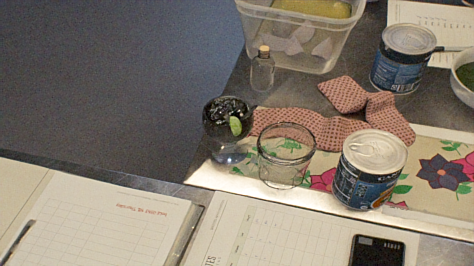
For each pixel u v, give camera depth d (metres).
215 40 2.471
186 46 2.443
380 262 0.819
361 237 0.845
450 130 0.999
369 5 1.227
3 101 2.225
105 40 2.463
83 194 0.880
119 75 2.325
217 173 0.934
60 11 2.589
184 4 2.631
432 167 0.945
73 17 2.562
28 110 2.195
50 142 2.094
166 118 2.176
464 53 1.032
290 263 0.827
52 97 2.241
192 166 0.943
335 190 0.896
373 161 0.818
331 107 1.032
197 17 2.571
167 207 0.864
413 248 0.845
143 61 2.380
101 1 2.640
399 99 1.047
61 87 2.277
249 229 0.863
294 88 1.062
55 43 2.448
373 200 0.864
